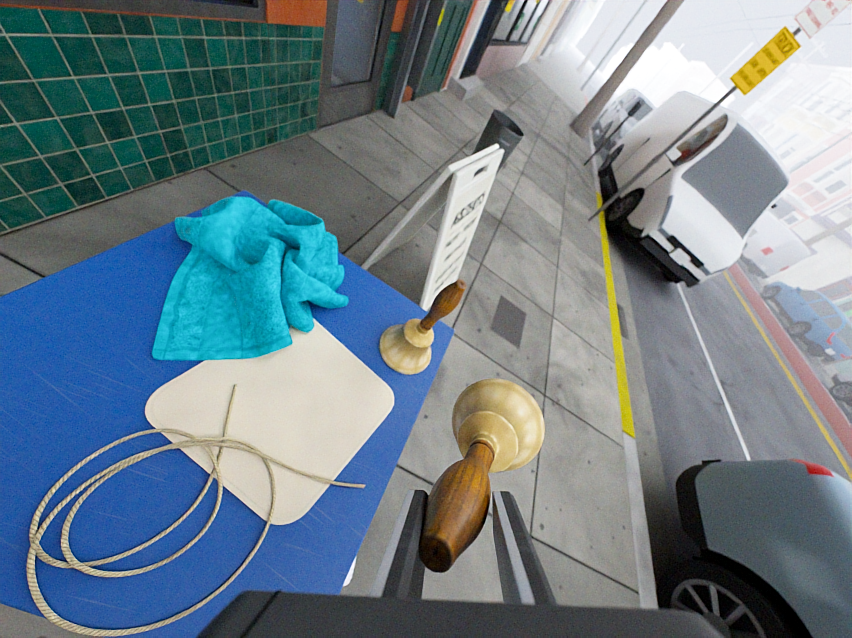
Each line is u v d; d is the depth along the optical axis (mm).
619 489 1861
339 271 354
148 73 1072
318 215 1729
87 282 252
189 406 243
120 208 1198
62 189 1045
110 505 198
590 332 2718
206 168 1503
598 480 1806
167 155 1303
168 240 304
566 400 2038
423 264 1990
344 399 310
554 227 3618
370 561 1033
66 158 1006
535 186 4029
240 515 228
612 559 1562
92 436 210
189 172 1445
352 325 364
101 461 206
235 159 1625
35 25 791
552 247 3264
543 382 2009
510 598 74
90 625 172
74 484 195
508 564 76
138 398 232
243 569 215
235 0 1217
